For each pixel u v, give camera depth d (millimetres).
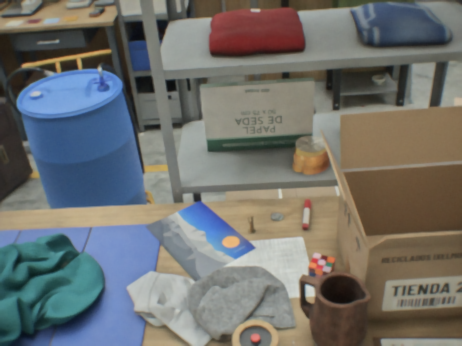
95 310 1325
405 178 1356
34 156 2501
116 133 2471
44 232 1604
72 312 1269
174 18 1811
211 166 1766
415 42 1438
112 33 3462
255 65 1432
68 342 1248
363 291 1086
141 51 3576
